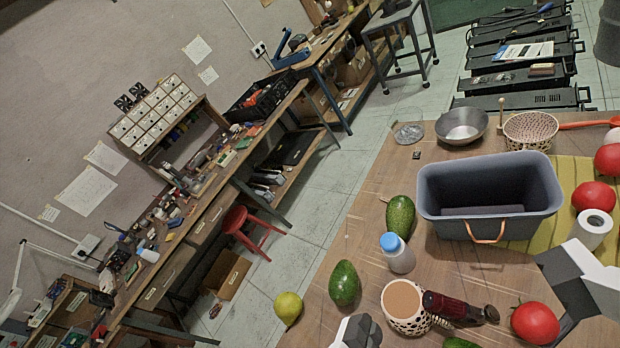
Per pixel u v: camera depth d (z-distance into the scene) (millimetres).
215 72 2025
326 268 584
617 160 331
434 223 419
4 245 1170
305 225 1900
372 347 103
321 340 473
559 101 878
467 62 1363
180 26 1771
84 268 1482
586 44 1497
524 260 374
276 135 2591
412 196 586
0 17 1062
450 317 354
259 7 2253
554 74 971
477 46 1454
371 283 499
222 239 2250
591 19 1608
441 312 337
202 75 1947
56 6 1230
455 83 2035
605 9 1194
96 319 1484
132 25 1541
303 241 1799
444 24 2687
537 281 345
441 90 2078
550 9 1264
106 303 1083
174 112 1596
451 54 2365
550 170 319
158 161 1781
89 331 1430
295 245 1816
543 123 459
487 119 555
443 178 450
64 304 1384
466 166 415
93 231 1511
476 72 1309
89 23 1365
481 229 397
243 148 1547
